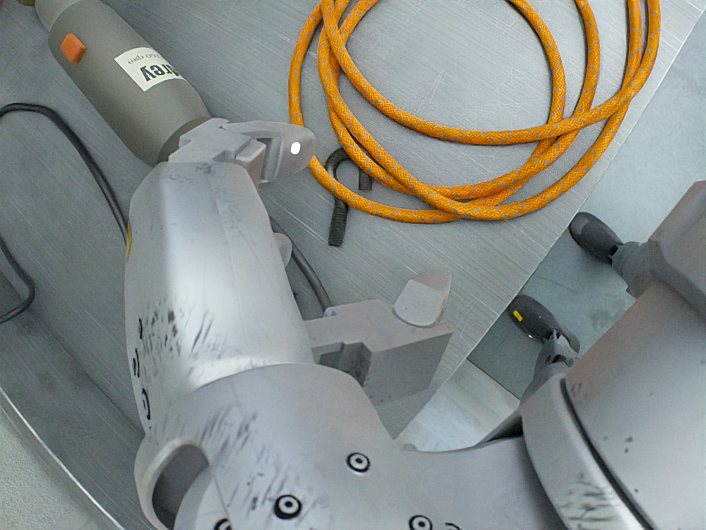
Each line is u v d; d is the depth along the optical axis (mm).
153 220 125
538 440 83
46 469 353
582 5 247
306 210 326
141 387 126
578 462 73
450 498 89
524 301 1111
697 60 916
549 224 279
